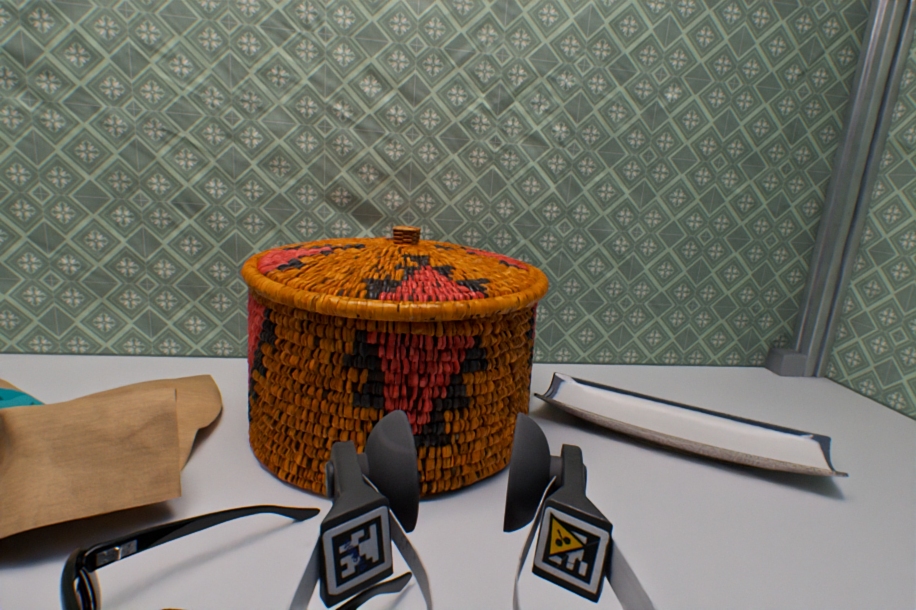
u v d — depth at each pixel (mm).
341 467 145
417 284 389
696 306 759
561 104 656
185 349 660
